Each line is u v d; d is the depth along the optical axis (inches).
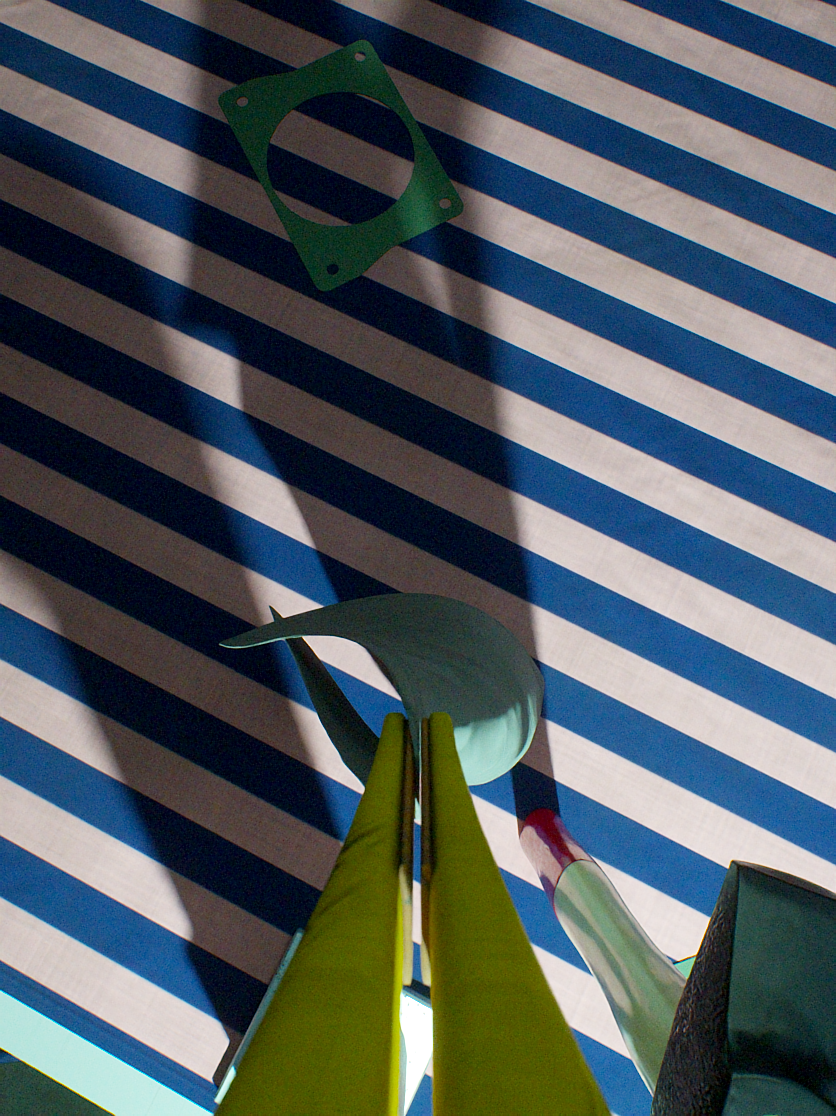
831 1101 6.51
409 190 21.53
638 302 20.90
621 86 21.98
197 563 19.96
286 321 21.00
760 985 6.94
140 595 19.85
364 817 3.29
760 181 21.41
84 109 22.18
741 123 21.71
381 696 19.32
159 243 21.45
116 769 19.15
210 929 18.50
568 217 21.35
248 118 21.99
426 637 9.00
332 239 21.33
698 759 18.93
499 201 21.47
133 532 20.13
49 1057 18.22
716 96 21.87
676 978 9.06
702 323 20.77
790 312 20.77
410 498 20.13
